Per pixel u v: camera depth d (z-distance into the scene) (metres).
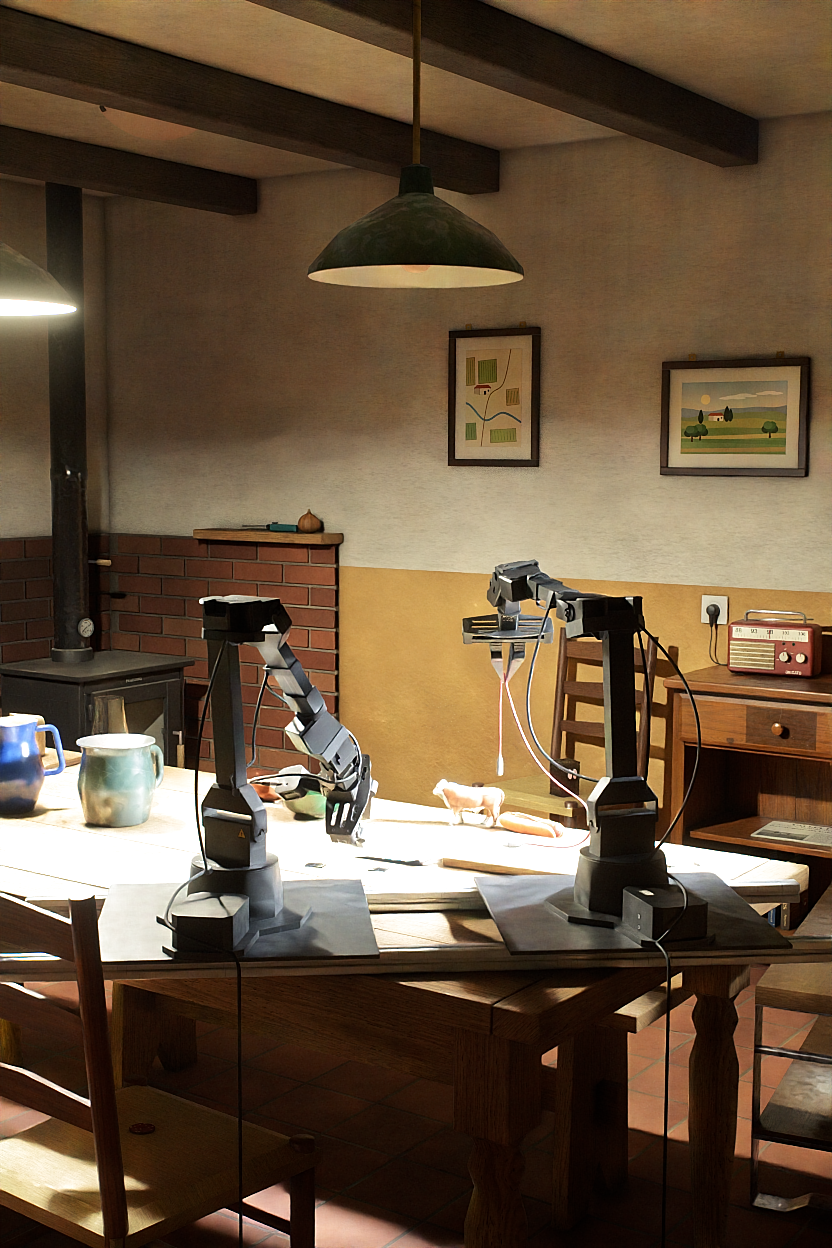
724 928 2.239
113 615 6.292
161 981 2.470
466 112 4.588
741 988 2.719
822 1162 3.338
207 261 5.900
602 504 5.065
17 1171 2.263
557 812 4.657
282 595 5.791
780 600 4.757
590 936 2.200
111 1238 2.095
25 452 5.926
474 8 3.428
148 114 4.004
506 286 5.195
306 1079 3.766
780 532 4.740
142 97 3.858
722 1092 2.718
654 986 2.508
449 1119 3.544
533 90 3.737
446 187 5.091
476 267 2.405
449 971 2.160
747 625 4.598
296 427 5.731
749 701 4.435
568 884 2.464
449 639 5.435
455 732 5.454
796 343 4.664
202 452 5.992
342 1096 3.668
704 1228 2.759
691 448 4.867
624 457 5.008
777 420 4.706
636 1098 3.664
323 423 5.661
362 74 4.131
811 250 4.616
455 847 2.808
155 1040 3.739
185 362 6.002
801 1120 3.150
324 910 2.318
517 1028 2.017
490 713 5.367
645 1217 3.094
